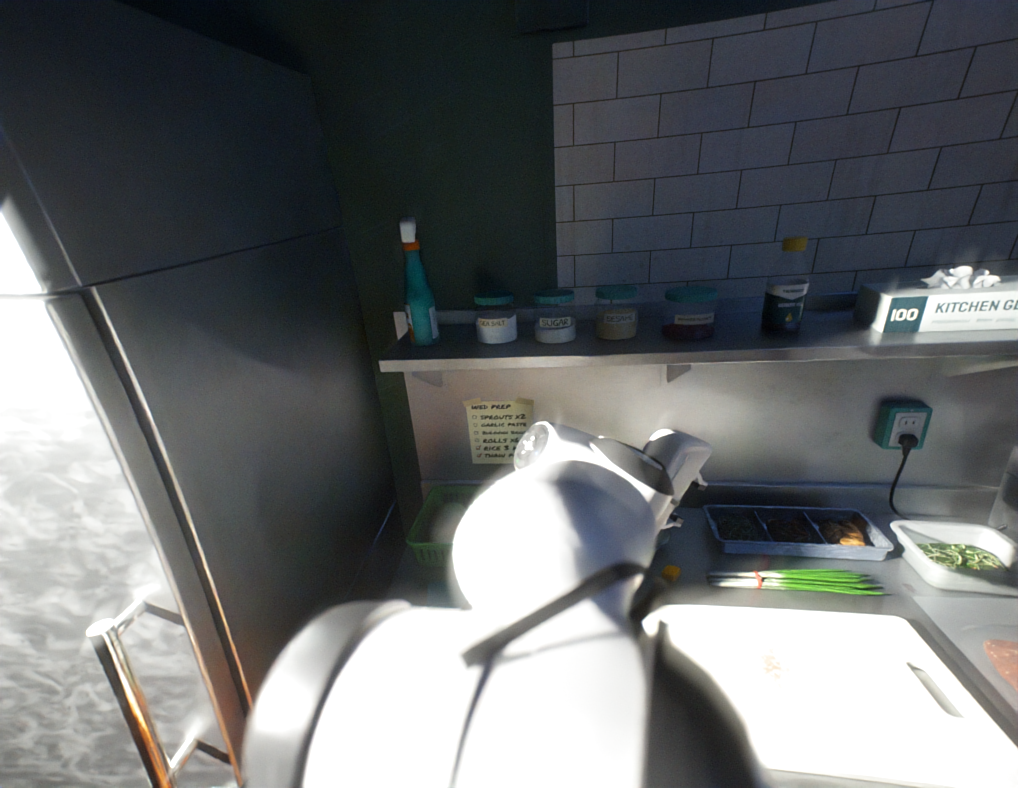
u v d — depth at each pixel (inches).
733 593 45.67
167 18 43.60
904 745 34.35
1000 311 38.68
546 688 9.37
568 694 9.27
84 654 29.95
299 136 41.31
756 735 34.77
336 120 45.05
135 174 26.02
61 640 29.63
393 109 44.28
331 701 9.88
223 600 31.06
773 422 52.39
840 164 43.09
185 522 28.49
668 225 45.85
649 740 8.62
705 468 55.22
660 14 40.31
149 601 28.07
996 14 39.24
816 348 38.44
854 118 41.87
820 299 46.77
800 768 33.38
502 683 9.49
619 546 11.89
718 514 54.18
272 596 35.77
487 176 45.59
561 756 8.64
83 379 23.03
